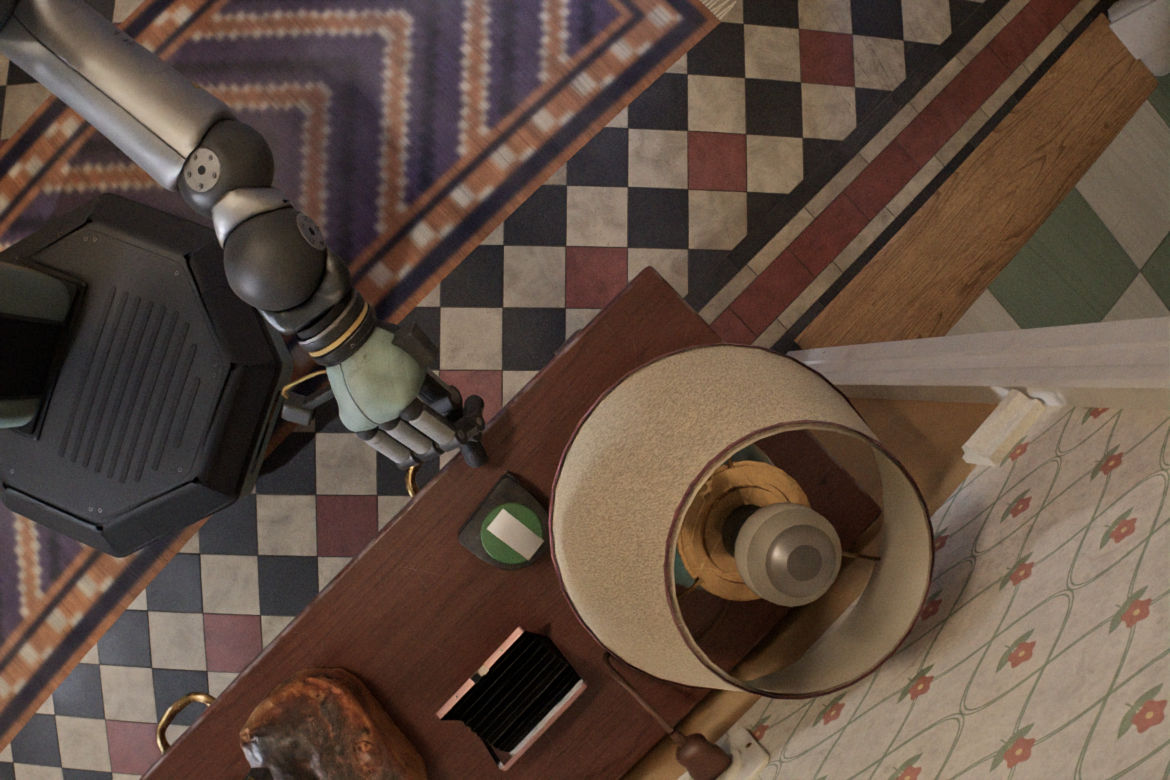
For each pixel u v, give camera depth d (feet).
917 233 5.917
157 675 5.330
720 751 2.555
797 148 5.823
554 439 2.945
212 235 4.737
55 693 5.236
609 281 5.677
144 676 5.319
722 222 5.763
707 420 1.906
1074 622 1.928
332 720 2.582
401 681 2.887
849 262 5.868
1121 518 2.071
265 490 5.423
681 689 3.000
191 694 3.056
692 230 5.739
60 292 4.283
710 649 3.012
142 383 4.509
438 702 2.902
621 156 5.682
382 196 5.487
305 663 2.848
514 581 2.931
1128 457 2.233
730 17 5.766
